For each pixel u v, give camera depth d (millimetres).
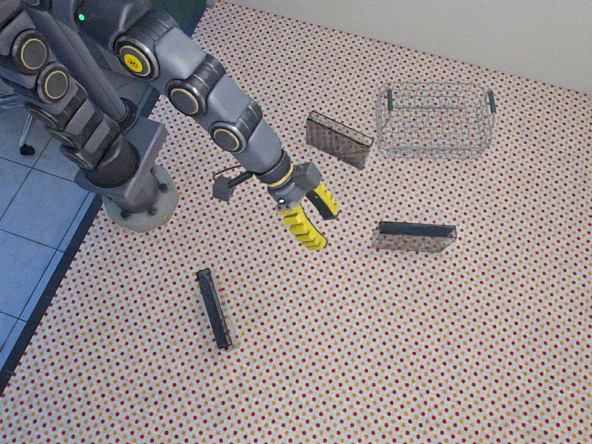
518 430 822
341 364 865
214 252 948
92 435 822
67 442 818
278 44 1149
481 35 1032
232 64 1127
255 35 1160
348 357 870
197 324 894
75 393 848
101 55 2275
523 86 1099
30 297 1829
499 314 898
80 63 679
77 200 1984
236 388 850
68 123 631
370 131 1054
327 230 965
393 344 878
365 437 819
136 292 918
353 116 1070
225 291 918
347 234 961
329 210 551
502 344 877
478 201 988
